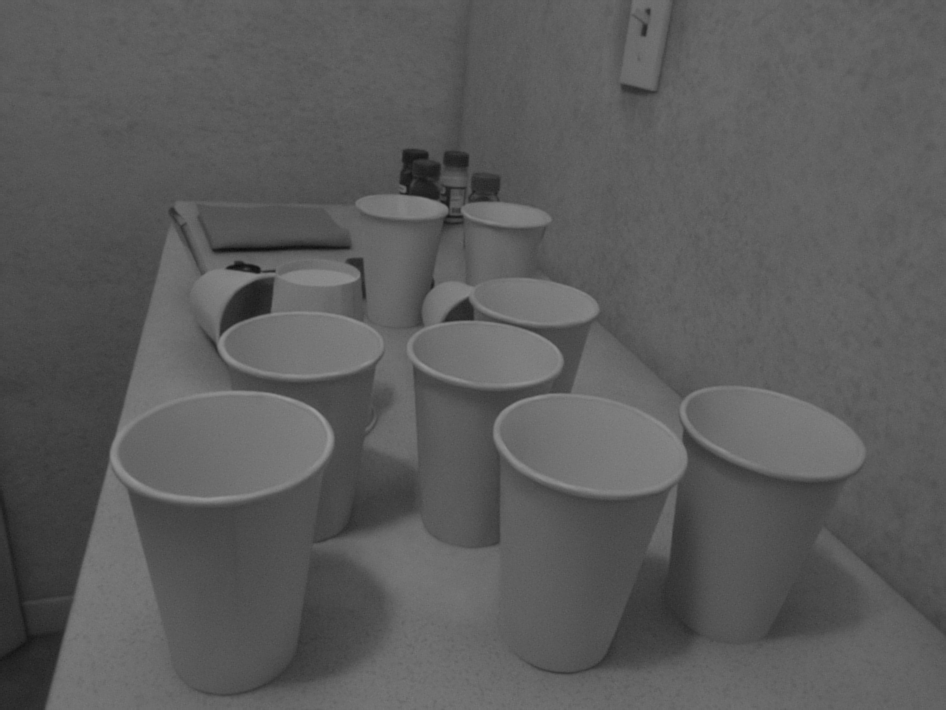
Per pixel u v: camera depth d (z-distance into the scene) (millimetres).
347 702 344
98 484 1397
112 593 391
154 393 586
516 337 466
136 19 1109
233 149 1222
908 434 443
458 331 466
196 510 285
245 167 1238
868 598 445
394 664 366
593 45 814
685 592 403
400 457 536
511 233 709
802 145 519
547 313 560
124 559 415
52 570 1444
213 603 310
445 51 1251
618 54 762
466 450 415
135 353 1315
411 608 402
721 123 604
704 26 622
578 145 858
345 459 424
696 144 638
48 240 1200
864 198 469
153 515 292
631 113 741
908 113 436
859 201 473
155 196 1218
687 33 645
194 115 1185
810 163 512
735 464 348
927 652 409
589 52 823
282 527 306
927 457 431
